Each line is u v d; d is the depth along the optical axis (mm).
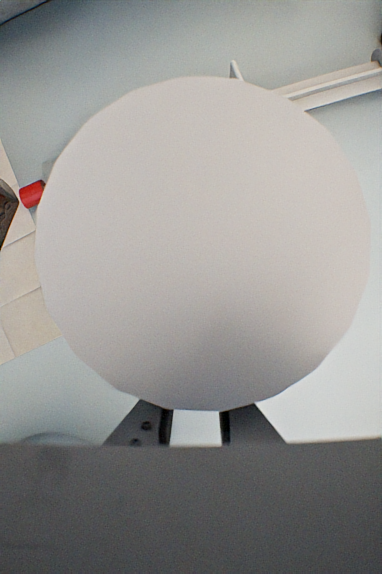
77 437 272
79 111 268
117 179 108
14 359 272
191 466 50
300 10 263
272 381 108
